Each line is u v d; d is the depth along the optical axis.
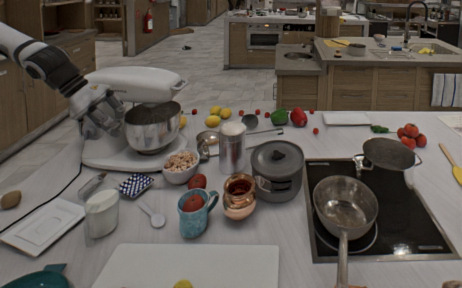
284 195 0.929
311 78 2.600
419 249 0.790
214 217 0.873
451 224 0.876
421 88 2.658
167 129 1.080
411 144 1.224
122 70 1.123
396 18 7.779
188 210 0.802
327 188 0.947
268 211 0.901
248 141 1.266
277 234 0.824
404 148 1.077
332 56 2.666
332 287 0.690
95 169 1.062
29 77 2.517
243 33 4.638
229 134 1.046
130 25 5.146
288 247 0.786
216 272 0.703
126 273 0.694
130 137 1.046
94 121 0.762
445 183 1.049
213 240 0.799
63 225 0.821
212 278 0.689
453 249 0.793
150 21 5.494
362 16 5.480
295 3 8.200
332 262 0.747
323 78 2.592
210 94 3.742
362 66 2.601
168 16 6.778
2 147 2.285
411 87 2.651
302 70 2.552
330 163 1.134
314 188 1.000
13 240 0.765
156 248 0.758
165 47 5.889
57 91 2.844
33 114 2.570
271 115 1.402
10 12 2.716
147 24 5.466
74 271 0.707
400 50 2.879
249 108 3.396
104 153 1.079
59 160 1.105
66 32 3.205
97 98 0.710
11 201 0.876
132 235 0.806
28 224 0.816
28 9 2.722
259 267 0.719
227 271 0.707
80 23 3.367
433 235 0.834
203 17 8.140
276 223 0.859
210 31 7.541
